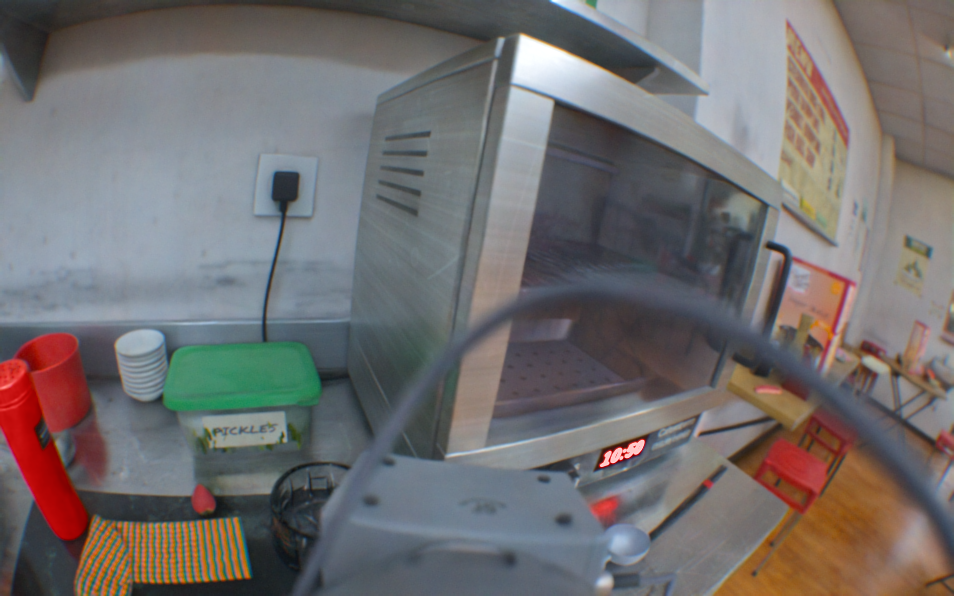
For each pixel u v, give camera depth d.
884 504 1.360
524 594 0.065
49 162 0.278
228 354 0.408
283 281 0.535
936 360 2.079
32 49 0.155
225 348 0.417
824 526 1.309
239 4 0.341
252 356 0.418
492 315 0.073
